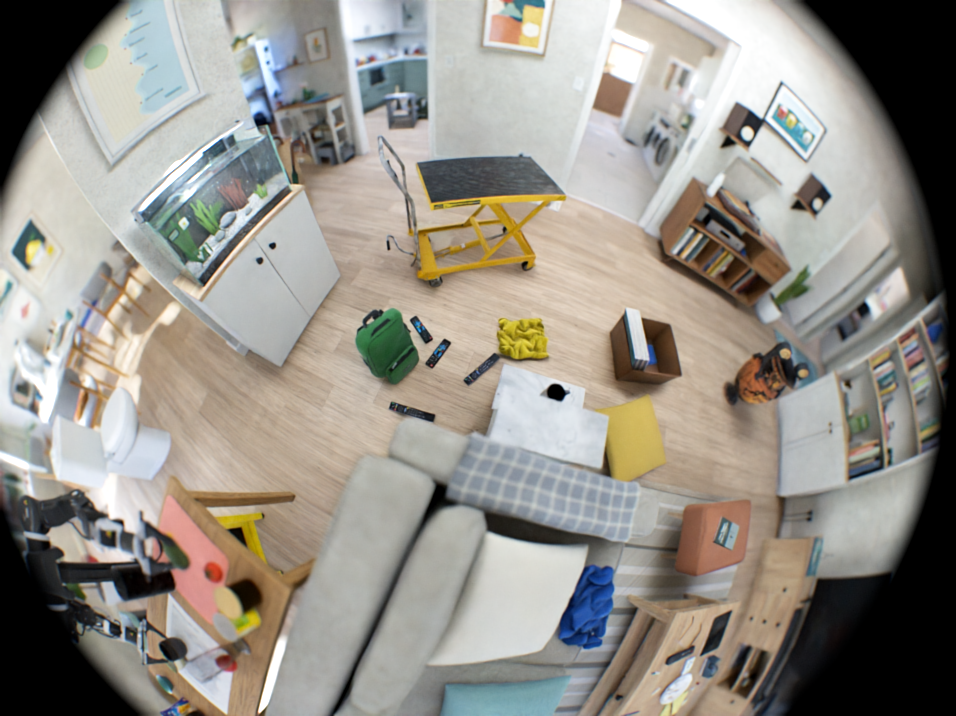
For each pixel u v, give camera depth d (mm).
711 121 972
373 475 483
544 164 2048
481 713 309
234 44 945
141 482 896
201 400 1246
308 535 1013
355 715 179
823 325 1369
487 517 756
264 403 1289
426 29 2561
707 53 1284
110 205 321
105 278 902
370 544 420
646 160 3103
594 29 837
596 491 649
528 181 1226
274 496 918
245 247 849
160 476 965
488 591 471
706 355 1566
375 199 2085
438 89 1673
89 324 1158
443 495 793
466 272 1736
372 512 449
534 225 1999
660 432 1314
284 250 1078
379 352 1154
